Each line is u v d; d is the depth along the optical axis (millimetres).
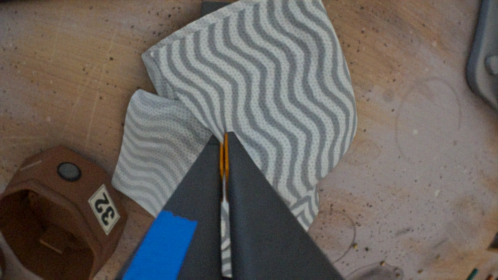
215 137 148
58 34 163
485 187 252
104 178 182
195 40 152
